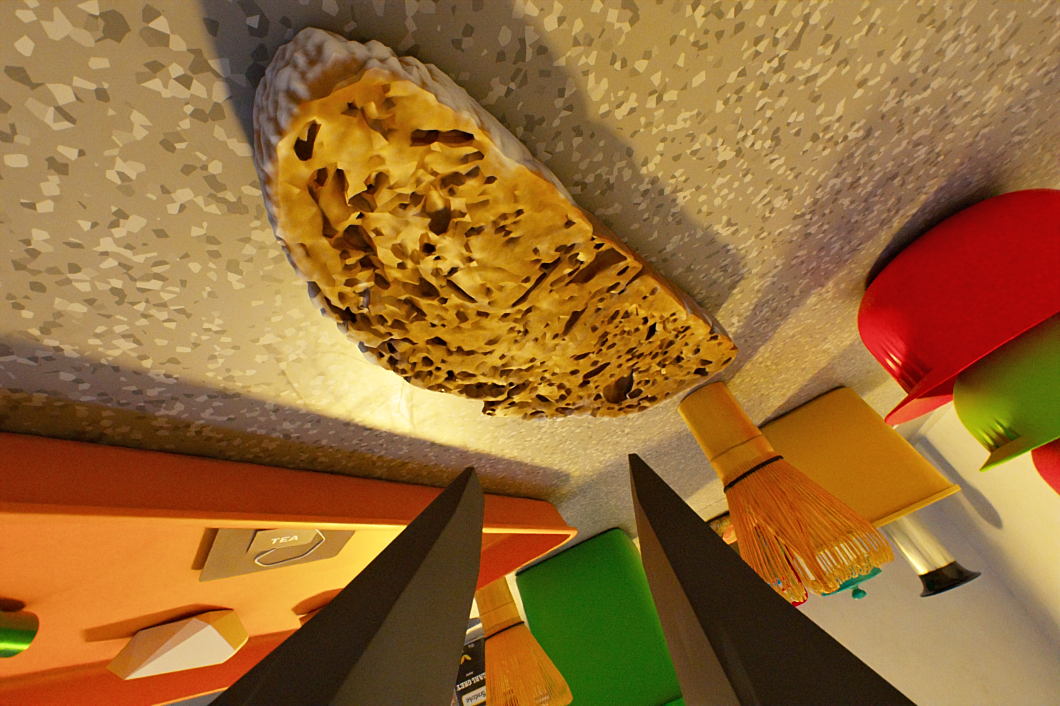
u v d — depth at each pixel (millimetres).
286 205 78
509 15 83
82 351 105
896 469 323
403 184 86
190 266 98
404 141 78
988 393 186
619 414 198
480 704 760
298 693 54
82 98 71
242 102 79
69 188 80
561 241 112
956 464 743
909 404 221
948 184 183
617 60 97
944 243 190
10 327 95
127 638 241
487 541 342
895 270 205
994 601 890
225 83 76
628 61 98
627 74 100
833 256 196
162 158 81
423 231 96
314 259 89
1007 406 180
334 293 98
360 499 185
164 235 91
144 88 73
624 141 113
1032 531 647
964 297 182
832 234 181
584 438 257
